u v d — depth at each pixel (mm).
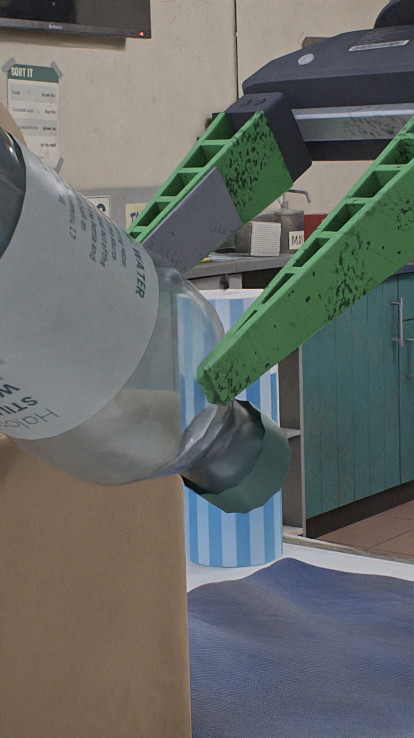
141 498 509
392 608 950
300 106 478
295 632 860
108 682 498
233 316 1043
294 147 475
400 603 962
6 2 3947
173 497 523
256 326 366
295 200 5261
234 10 4906
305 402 4613
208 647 822
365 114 453
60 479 471
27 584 460
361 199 390
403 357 5084
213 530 1067
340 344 4755
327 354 4697
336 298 382
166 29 4631
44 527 465
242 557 1067
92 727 492
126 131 4509
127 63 4494
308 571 1019
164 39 4626
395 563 1067
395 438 5075
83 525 482
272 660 823
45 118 4222
